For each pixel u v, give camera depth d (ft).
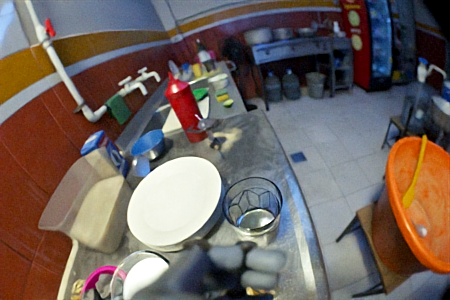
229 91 2.599
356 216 1.853
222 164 1.415
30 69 0.947
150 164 1.842
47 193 1.156
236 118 1.878
